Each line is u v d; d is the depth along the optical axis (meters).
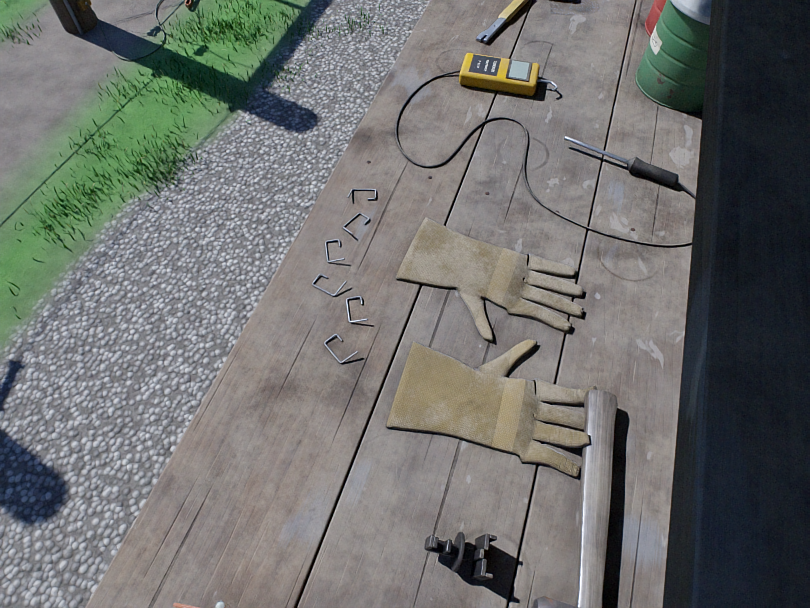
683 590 0.164
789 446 0.181
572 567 0.568
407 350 0.701
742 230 0.230
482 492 0.608
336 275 0.762
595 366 0.689
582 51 1.033
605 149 0.896
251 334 0.713
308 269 0.768
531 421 0.647
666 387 0.674
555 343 0.706
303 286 0.753
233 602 0.551
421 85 0.975
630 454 0.630
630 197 0.839
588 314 0.729
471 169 0.870
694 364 0.206
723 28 0.309
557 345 0.705
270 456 0.629
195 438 0.640
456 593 0.556
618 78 0.991
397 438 0.640
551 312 0.723
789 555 0.164
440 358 0.687
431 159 0.882
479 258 0.764
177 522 0.592
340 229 0.806
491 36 1.048
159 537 0.584
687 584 0.162
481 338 0.710
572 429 0.646
